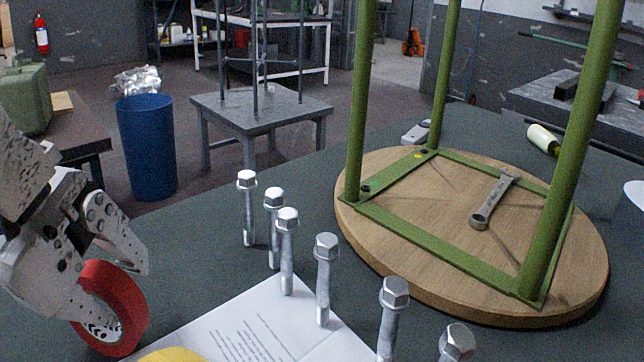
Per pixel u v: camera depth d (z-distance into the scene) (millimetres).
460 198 455
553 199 266
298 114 2172
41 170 157
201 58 5905
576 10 3128
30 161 151
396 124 747
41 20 4265
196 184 2350
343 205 422
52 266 176
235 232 396
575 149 246
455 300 304
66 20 4607
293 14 4684
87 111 1595
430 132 572
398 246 362
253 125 1958
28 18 4241
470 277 329
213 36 5839
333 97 4366
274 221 326
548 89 992
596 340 291
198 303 306
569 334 298
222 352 267
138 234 380
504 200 459
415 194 456
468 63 4281
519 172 537
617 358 274
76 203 193
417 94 4774
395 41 9474
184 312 297
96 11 4861
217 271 342
